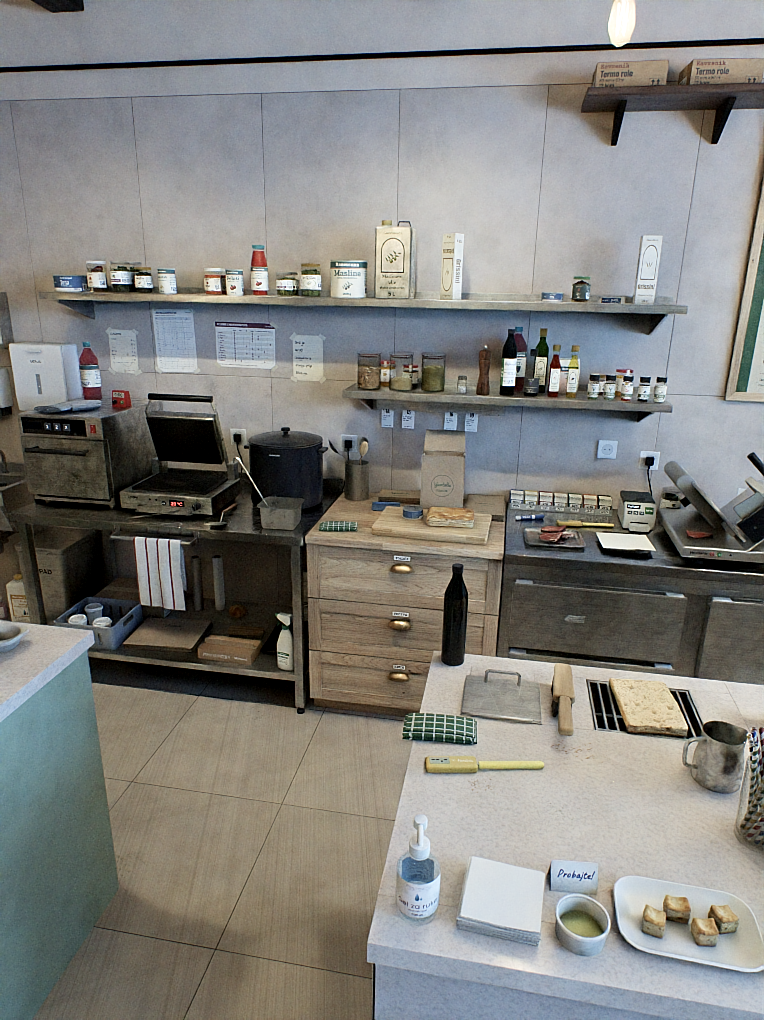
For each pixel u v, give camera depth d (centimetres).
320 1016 181.5
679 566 256.2
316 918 209.6
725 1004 94.8
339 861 230.6
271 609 363.7
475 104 281.2
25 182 324.6
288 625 300.9
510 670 176.7
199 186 311.0
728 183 274.0
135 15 293.7
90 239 327.5
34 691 169.9
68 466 301.5
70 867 191.5
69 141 315.1
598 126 276.0
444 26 274.7
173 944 200.6
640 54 266.0
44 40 303.4
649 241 267.4
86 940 201.3
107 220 323.2
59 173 320.4
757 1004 94.8
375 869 227.7
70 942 194.2
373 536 281.1
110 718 303.8
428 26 275.7
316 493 312.7
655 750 146.9
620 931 102.9
